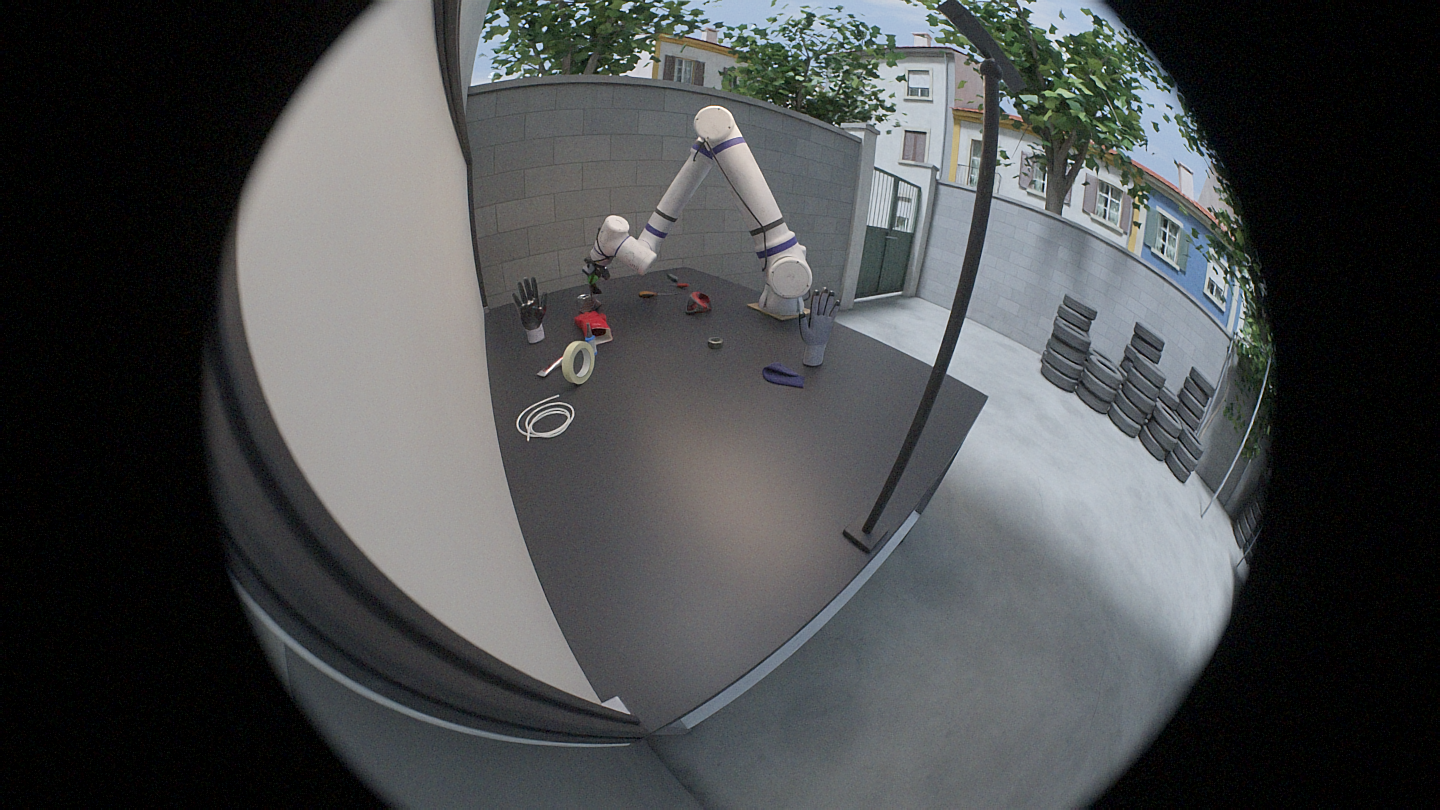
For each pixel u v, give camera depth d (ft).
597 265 4.075
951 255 15.506
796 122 8.115
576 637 1.143
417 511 0.425
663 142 6.432
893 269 16.331
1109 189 14.136
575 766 0.736
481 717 0.197
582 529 1.650
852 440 2.438
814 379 3.162
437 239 1.170
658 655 1.141
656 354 3.406
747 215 3.465
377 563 0.220
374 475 0.302
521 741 0.270
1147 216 10.890
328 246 0.189
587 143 5.431
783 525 1.791
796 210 9.990
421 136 0.630
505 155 4.479
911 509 1.884
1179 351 5.399
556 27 7.818
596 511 1.765
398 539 0.308
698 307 4.276
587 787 0.638
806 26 14.100
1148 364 5.921
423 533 0.412
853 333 4.256
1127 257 7.019
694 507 1.863
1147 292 6.547
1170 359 6.038
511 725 0.245
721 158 3.087
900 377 3.331
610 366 3.155
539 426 2.332
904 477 2.122
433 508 0.513
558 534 1.595
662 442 2.307
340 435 0.226
